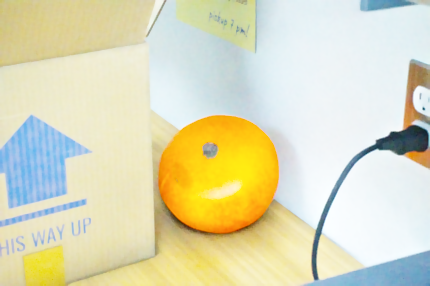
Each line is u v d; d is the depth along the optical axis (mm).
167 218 1141
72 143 927
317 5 1042
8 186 901
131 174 984
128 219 1003
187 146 1069
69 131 920
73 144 928
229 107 1300
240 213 1039
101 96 928
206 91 1362
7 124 877
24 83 873
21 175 905
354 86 1004
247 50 1218
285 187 1192
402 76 923
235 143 1056
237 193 1028
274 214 1152
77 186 948
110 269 1013
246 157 1044
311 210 1141
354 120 1017
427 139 887
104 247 997
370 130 992
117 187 979
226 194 1027
